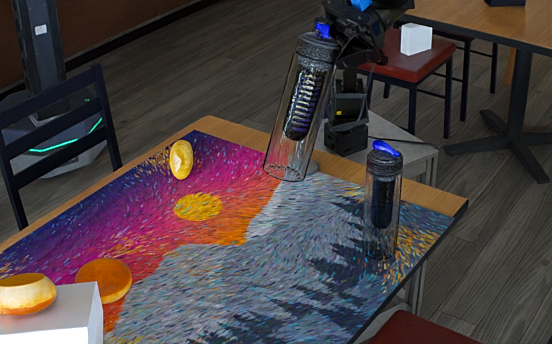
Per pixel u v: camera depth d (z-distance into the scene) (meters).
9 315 1.202
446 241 2.779
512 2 2.762
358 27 1.108
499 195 3.023
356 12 1.115
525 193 3.028
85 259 1.535
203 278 1.475
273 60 4.243
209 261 1.519
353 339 1.342
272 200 1.698
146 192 1.743
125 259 1.532
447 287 2.559
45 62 3.030
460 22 2.618
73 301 1.249
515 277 2.582
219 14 4.924
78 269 1.508
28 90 3.114
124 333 1.347
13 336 1.131
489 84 3.914
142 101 3.861
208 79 4.056
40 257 1.544
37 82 3.052
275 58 4.266
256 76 4.066
